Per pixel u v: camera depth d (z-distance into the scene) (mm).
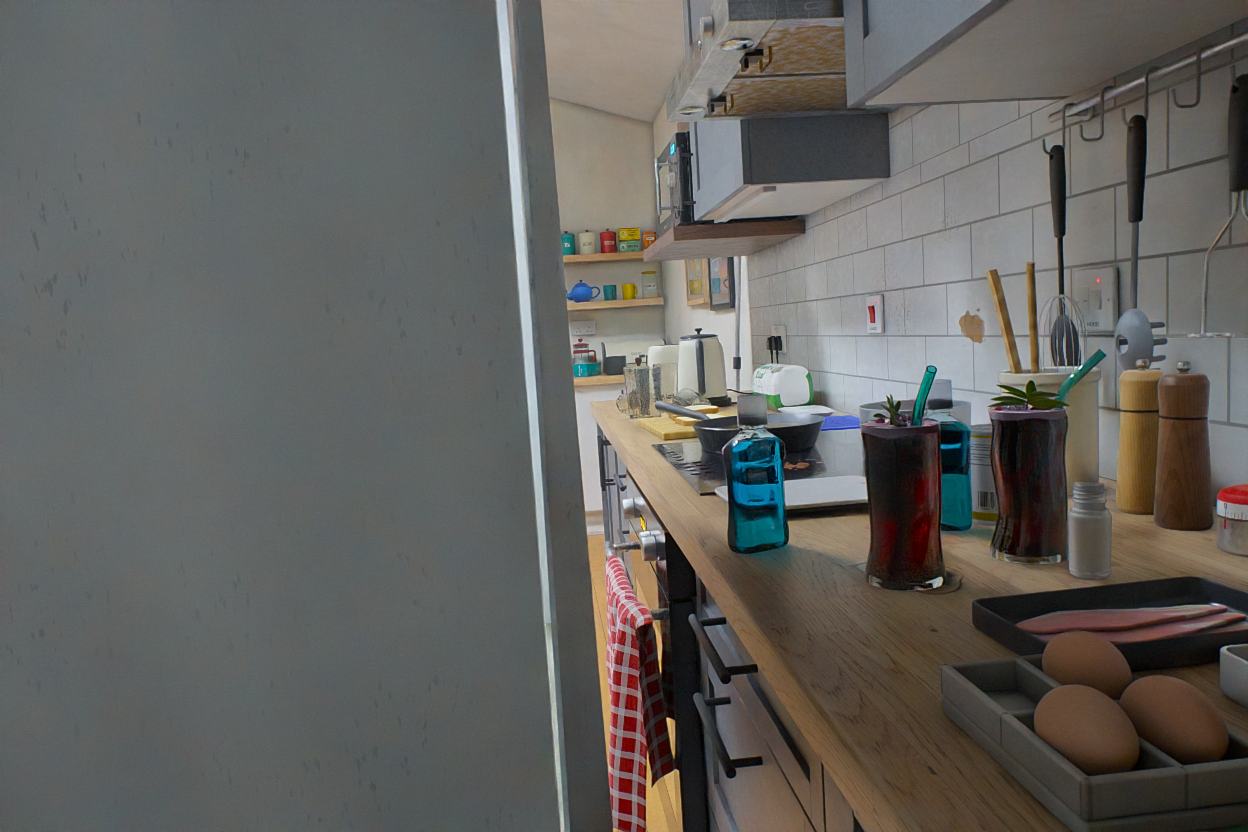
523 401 410
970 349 1613
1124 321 1069
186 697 412
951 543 960
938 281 1720
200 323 389
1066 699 447
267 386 393
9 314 391
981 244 1545
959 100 1244
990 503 1023
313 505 400
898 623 724
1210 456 1048
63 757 416
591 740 547
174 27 376
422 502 407
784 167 1890
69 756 415
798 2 1249
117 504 402
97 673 410
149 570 405
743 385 3508
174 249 386
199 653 409
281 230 388
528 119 469
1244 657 559
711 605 1247
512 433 410
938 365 1748
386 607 410
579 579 538
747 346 3390
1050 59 1064
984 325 1556
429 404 402
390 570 408
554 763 456
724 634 1151
